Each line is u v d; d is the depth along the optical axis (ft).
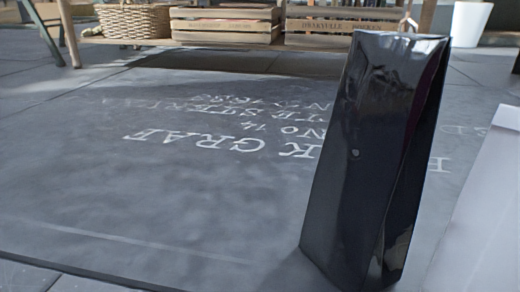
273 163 2.451
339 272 1.362
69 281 1.425
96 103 3.718
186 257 1.571
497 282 1.077
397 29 4.124
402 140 1.033
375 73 1.097
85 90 4.210
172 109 3.544
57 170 2.313
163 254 1.586
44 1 13.164
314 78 4.897
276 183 2.196
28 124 3.114
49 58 6.294
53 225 1.764
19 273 1.455
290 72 5.254
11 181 2.167
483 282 1.113
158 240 1.676
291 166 2.412
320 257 1.451
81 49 7.318
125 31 5.068
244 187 2.146
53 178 2.212
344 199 1.272
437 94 1.021
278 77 4.924
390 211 1.278
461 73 5.490
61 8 4.922
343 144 1.252
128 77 4.860
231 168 2.374
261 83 4.587
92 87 4.344
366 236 1.222
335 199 1.314
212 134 2.933
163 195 2.049
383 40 1.074
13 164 2.383
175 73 5.109
